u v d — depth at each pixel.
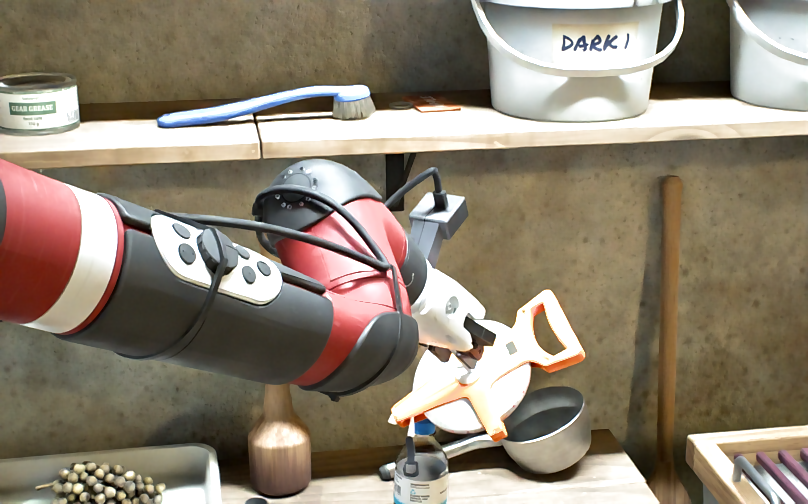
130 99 1.569
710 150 1.720
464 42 1.615
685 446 1.866
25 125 1.387
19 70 1.536
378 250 0.960
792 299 1.816
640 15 1.416
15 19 1.516
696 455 1.677
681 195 1.734
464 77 1.630
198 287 0.782
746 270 1.788
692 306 1.793
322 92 1.446
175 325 0.778
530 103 1.451
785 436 1.702
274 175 1.631
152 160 1.356
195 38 1.558
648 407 1.834
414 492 1.389
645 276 1.765
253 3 1.556
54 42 1.532
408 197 1.670
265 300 0.824
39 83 1.429
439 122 1.450
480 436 1.677
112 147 1.345
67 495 1.579
